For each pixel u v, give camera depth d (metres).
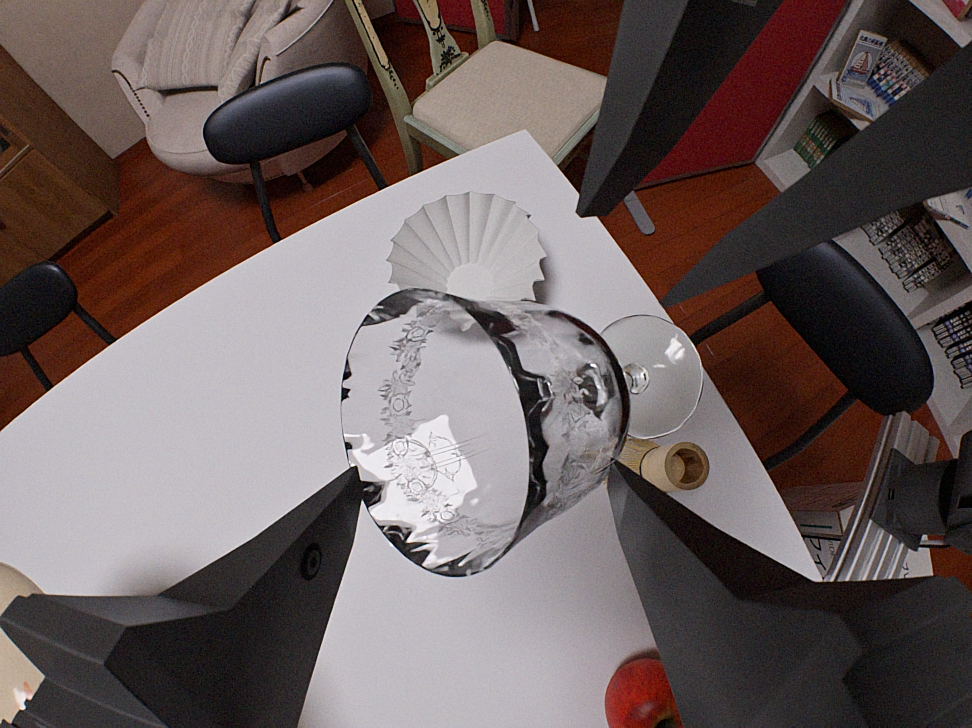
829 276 0.410
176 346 0.391
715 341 1.077
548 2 1.625
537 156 0.434
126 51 0.863
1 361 1.235
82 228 1.308
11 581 0.149
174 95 1.010
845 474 0.936
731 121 1.015
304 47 0.806
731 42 0.053
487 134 0.769
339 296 0.395
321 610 0.085
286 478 0.343
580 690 0.277
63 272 0.503
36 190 1.049
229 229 1.305
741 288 1.121
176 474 0.349
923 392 0.359
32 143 0.925
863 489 0.299
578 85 0.809
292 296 0.399
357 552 0.321
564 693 0.277
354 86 0.564
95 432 0.367
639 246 1.181
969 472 0.177
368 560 0.319
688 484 0.217
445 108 0.791
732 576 0.062
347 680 0.288
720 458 0.326
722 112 0.972
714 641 0.062
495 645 0.293
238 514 0.335
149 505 0.340
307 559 0.081
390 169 1.329
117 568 0.321
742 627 0.055
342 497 0.098
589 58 1.468
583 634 0.291
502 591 0.306
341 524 0.097
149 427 0.365
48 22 0.824
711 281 0.055
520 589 0.306
